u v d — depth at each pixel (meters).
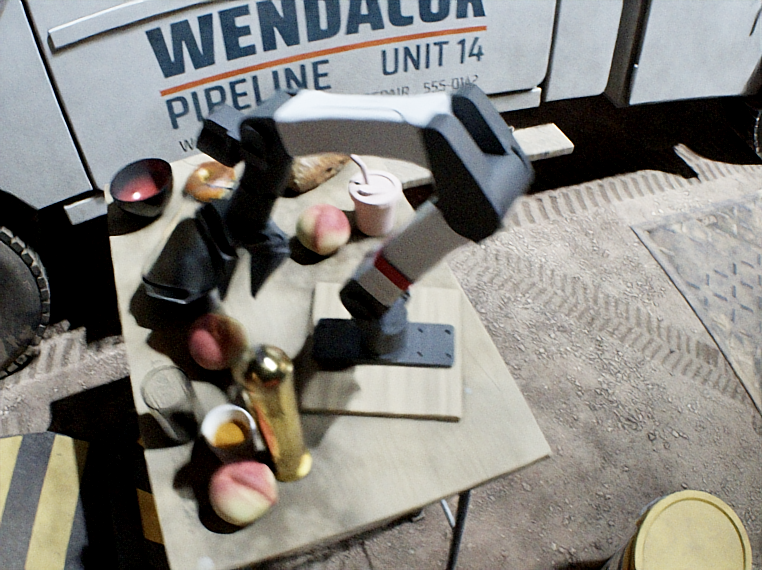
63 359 1.956
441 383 0.855
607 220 2.100
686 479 1.547
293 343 0.927
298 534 0.771
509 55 1.498
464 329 0.915
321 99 0.611
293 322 0.947
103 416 1.827
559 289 1.943
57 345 1.990
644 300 1.895
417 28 1.367
